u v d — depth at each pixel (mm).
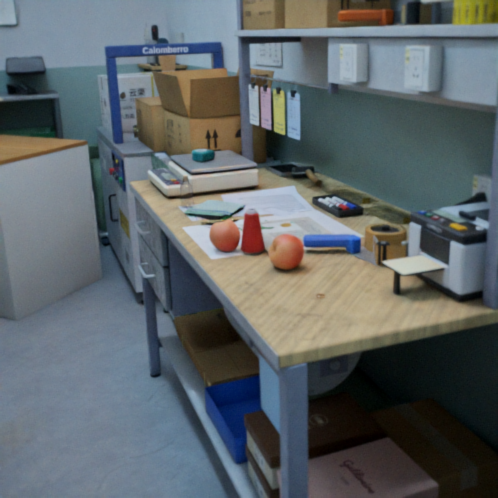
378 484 1475
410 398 2111
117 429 2354
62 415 2452
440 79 1337
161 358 2853
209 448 2230
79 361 2851
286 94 2743
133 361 2835
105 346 2979
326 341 1176
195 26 3906
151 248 2265
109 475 2111
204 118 2629
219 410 2124
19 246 3235
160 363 2810
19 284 3263
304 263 1566
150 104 3108
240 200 2152
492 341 1687
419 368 2036
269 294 1391
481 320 1273
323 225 1857
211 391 2115
